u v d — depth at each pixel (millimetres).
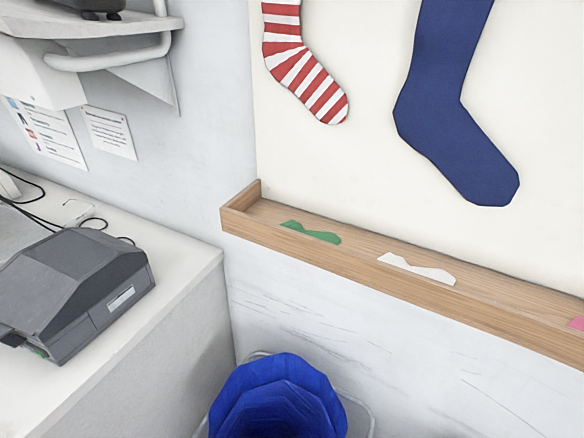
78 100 607
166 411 1009
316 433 1137
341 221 751
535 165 502
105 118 944
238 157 795
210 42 670
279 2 525
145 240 1040
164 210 1057
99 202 1199
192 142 841
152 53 659
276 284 990
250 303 1111
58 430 689
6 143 1294
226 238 986
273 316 1087
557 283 580
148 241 1037
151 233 1069
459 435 954
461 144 519
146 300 851
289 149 690
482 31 450
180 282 904
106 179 1119
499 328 506
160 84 743
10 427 638
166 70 747
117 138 967
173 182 961
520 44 440
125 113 901
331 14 523
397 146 582
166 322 882
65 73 579
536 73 448
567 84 442
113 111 920
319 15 532
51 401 660
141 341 814
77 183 1226
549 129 472
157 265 954
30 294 686
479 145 509
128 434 880
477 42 439
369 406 1098
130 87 841
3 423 644
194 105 774
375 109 567
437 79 487
